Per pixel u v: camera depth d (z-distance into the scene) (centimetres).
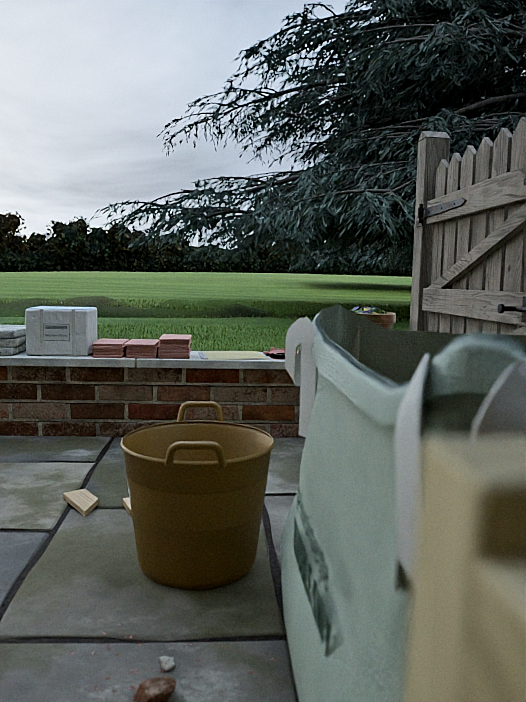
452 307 202.7
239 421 248.9
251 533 129.3
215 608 118.0
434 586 16.5
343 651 62.5
